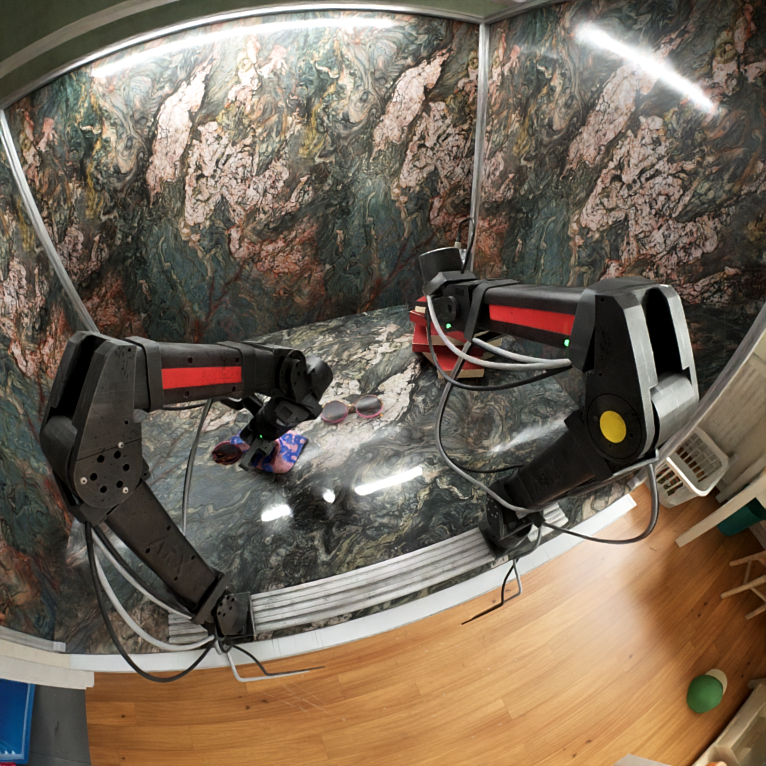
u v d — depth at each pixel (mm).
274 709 734
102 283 655
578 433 240
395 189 787
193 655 353
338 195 753
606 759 515
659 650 750
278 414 416
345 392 767
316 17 425
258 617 394
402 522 532
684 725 507
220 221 692
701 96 219
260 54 453
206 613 288
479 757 610
